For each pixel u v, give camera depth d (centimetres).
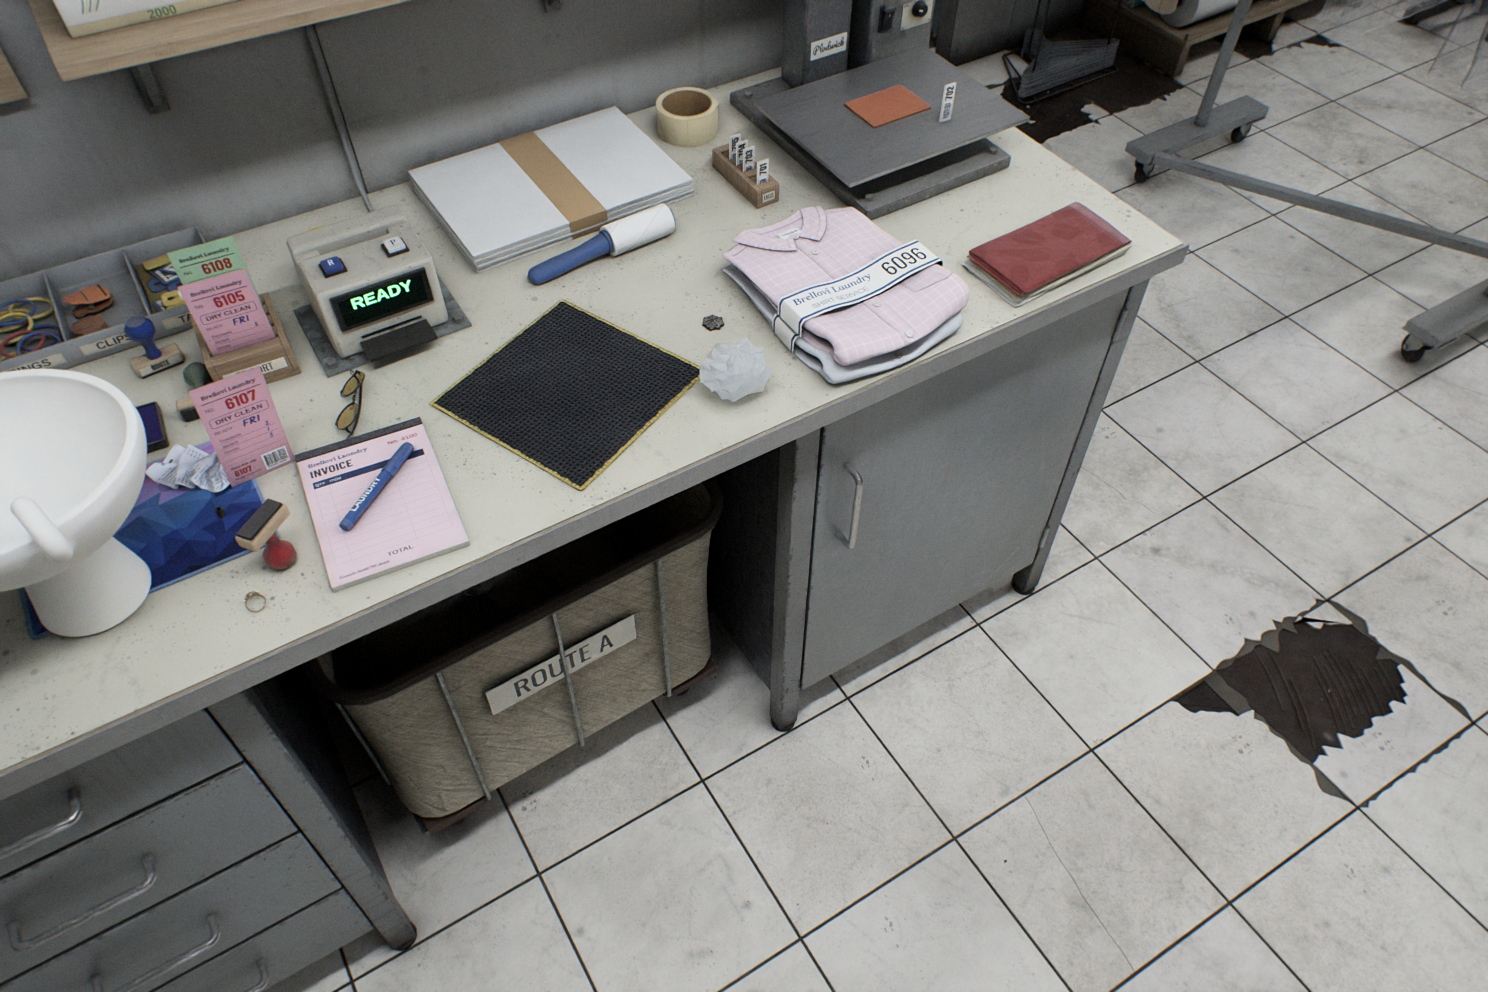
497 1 154.9
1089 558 230.5
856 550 170.4
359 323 135.1
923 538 180.5
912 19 176.9
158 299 144.7
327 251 136.3
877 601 187.3
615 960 176.4
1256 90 357.5
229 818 129.5
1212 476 246.0
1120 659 214.1
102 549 108.8
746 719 205.1
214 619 112.8
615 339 141.3
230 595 114.7
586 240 155.9
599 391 134.9
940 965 176.0
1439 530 236.0
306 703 174.8
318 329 142.0
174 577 116.0
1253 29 380.8
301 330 142.8
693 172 167.5
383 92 154.8
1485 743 202.6
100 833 119.3
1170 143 312.7
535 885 184.4
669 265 152.2
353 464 126.0
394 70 153.6
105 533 98.7
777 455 148.7
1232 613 221.4
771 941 178.3
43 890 120.3
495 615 172.8
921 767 198.7
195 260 130.1
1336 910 182.3
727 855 187.8
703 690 209.2
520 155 164.9
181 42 118.5
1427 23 386.5
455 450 128.6
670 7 170.3
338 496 122.8
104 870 123.6
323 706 206.9
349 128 155.6
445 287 147.8
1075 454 190.7
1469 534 235.1
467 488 124.7
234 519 121.2
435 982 174.2
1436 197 317.3
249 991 152.6
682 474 126.7
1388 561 230.4
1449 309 263.8
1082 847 189.0
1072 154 333.1
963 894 183.5
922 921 180.5
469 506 122.9
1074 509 239.5
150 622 112.5
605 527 215.9
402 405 133.6
